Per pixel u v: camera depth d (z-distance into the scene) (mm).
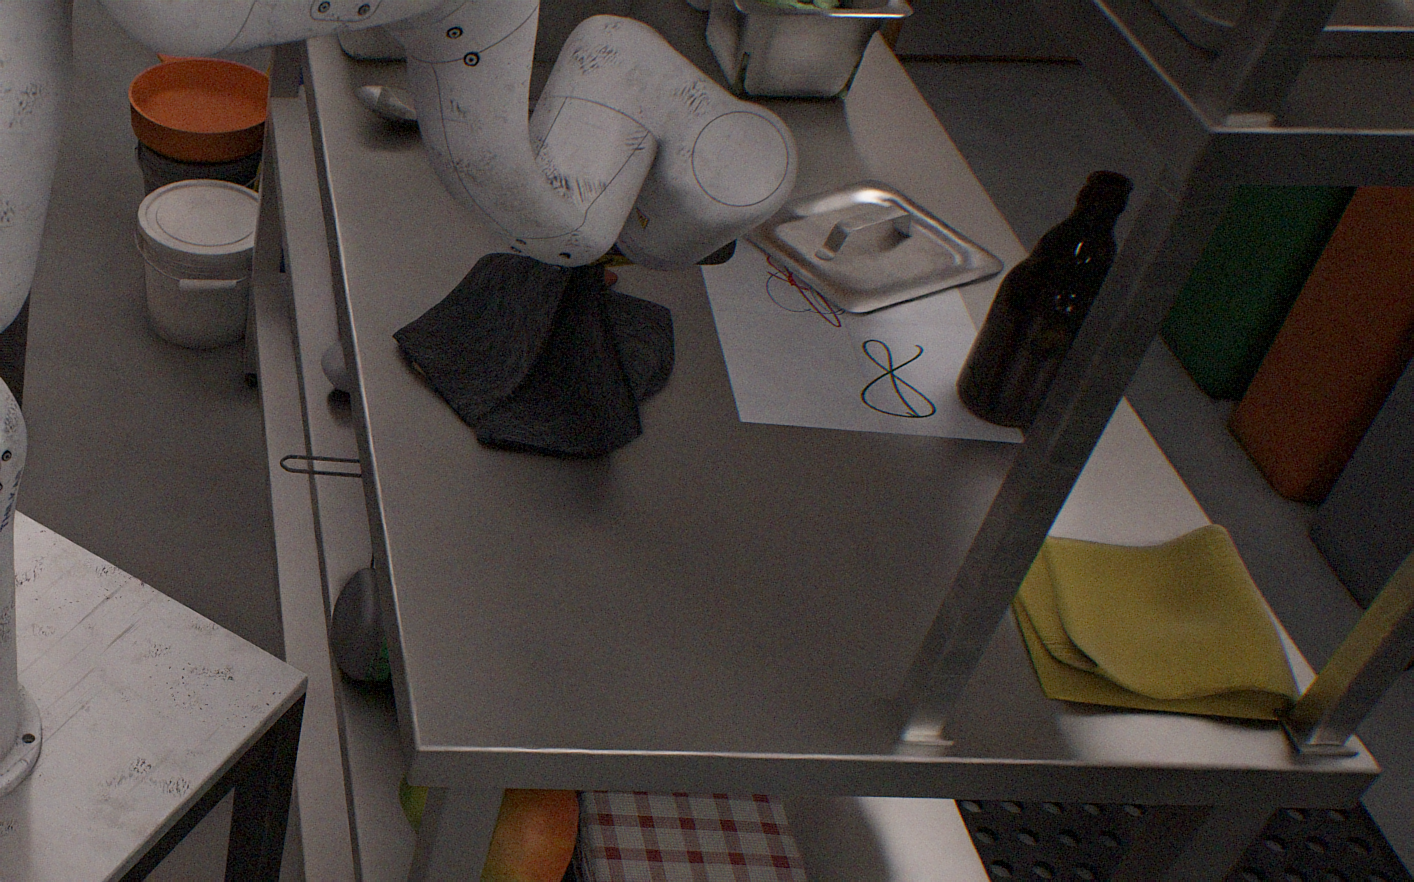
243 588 2479
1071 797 1104
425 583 1189
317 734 2014
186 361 2871
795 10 1611
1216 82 801
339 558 1764
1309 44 772
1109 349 886
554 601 1178
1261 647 1112
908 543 1227
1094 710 1114
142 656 1201
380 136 1631
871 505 1257
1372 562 2467
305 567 2221
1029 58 3671
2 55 799
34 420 2750
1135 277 859
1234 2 879
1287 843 2168
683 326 1415
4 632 1043
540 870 1389
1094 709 1115
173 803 1107
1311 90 819
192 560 2519
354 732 1593
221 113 3080
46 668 1191
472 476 1273
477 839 1168
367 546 1778
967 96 3572
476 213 989
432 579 1192
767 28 1630
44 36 812
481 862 1185
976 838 2163
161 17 741
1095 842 2163
